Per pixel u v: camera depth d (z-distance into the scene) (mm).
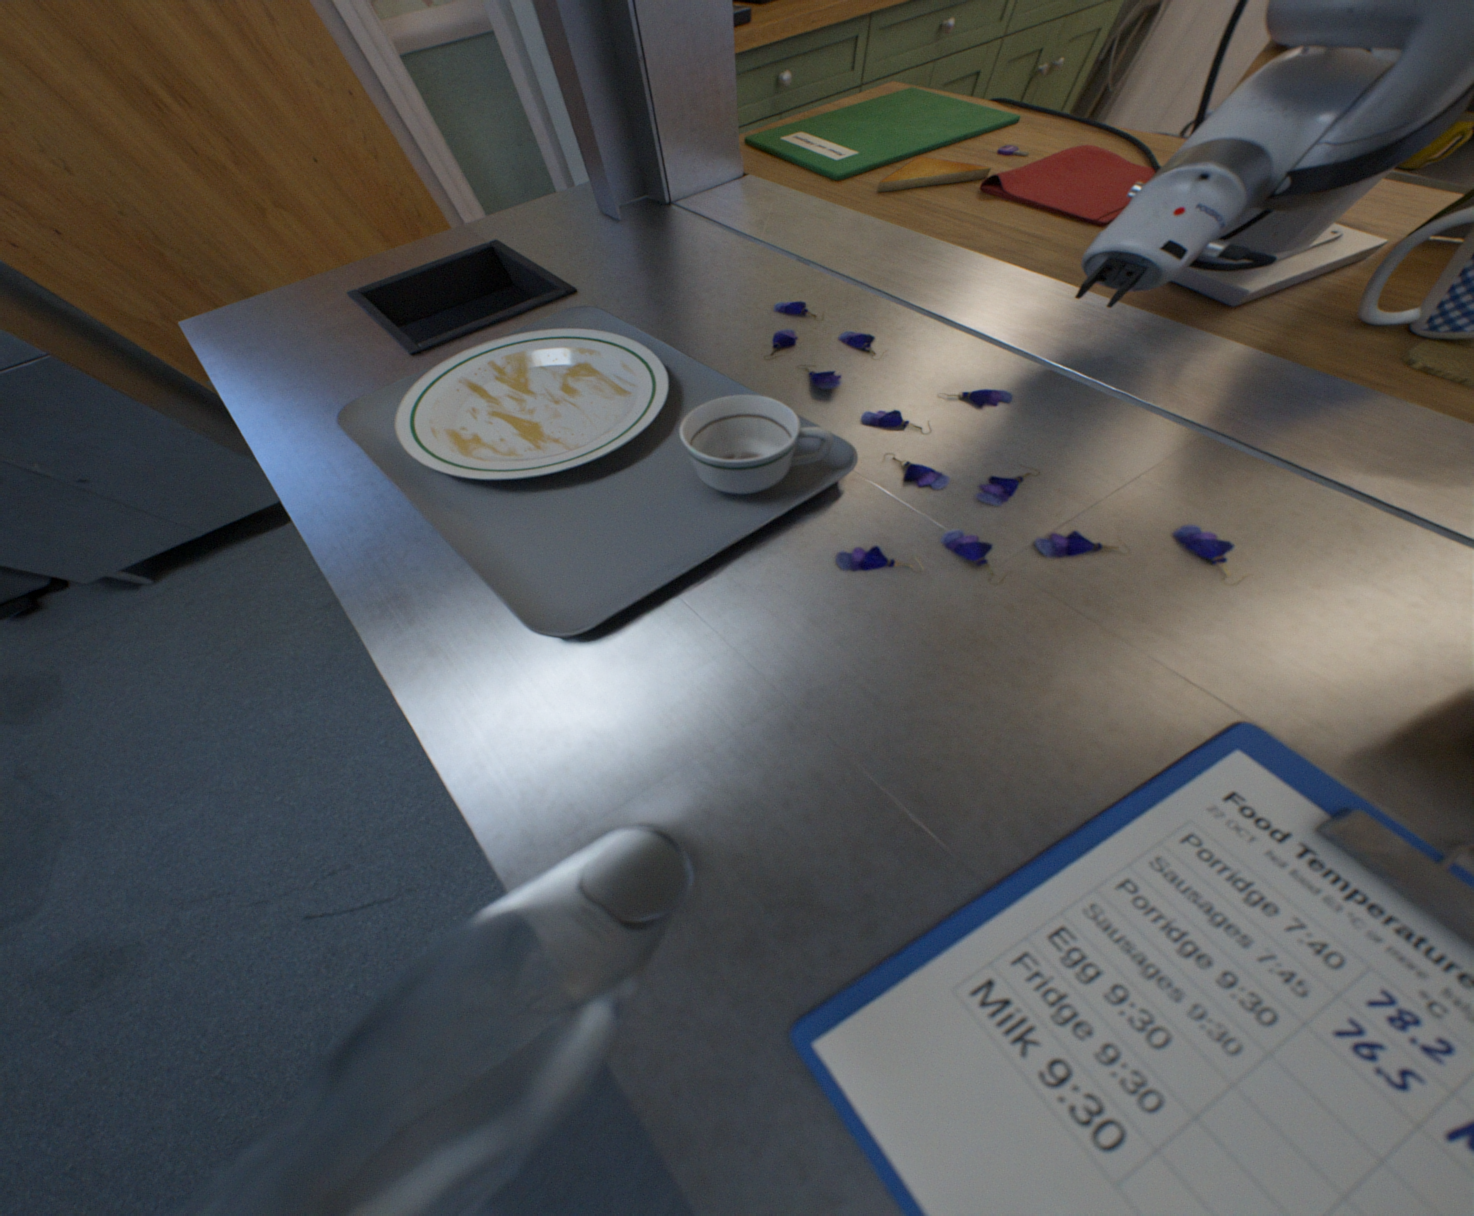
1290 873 213
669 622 305
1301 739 243
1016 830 233
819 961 214
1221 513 312
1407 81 238
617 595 312
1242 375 370
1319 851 216
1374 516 302
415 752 1169
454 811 1093
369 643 315
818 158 612
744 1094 195
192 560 1543
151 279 1125
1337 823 216
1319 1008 191
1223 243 314
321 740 1204
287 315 538
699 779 257
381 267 577
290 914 1016
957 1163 178
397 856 1056
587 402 407
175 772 1193
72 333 1091
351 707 1242
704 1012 208
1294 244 405
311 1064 890
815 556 321
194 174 1032
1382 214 464
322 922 1004
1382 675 255
